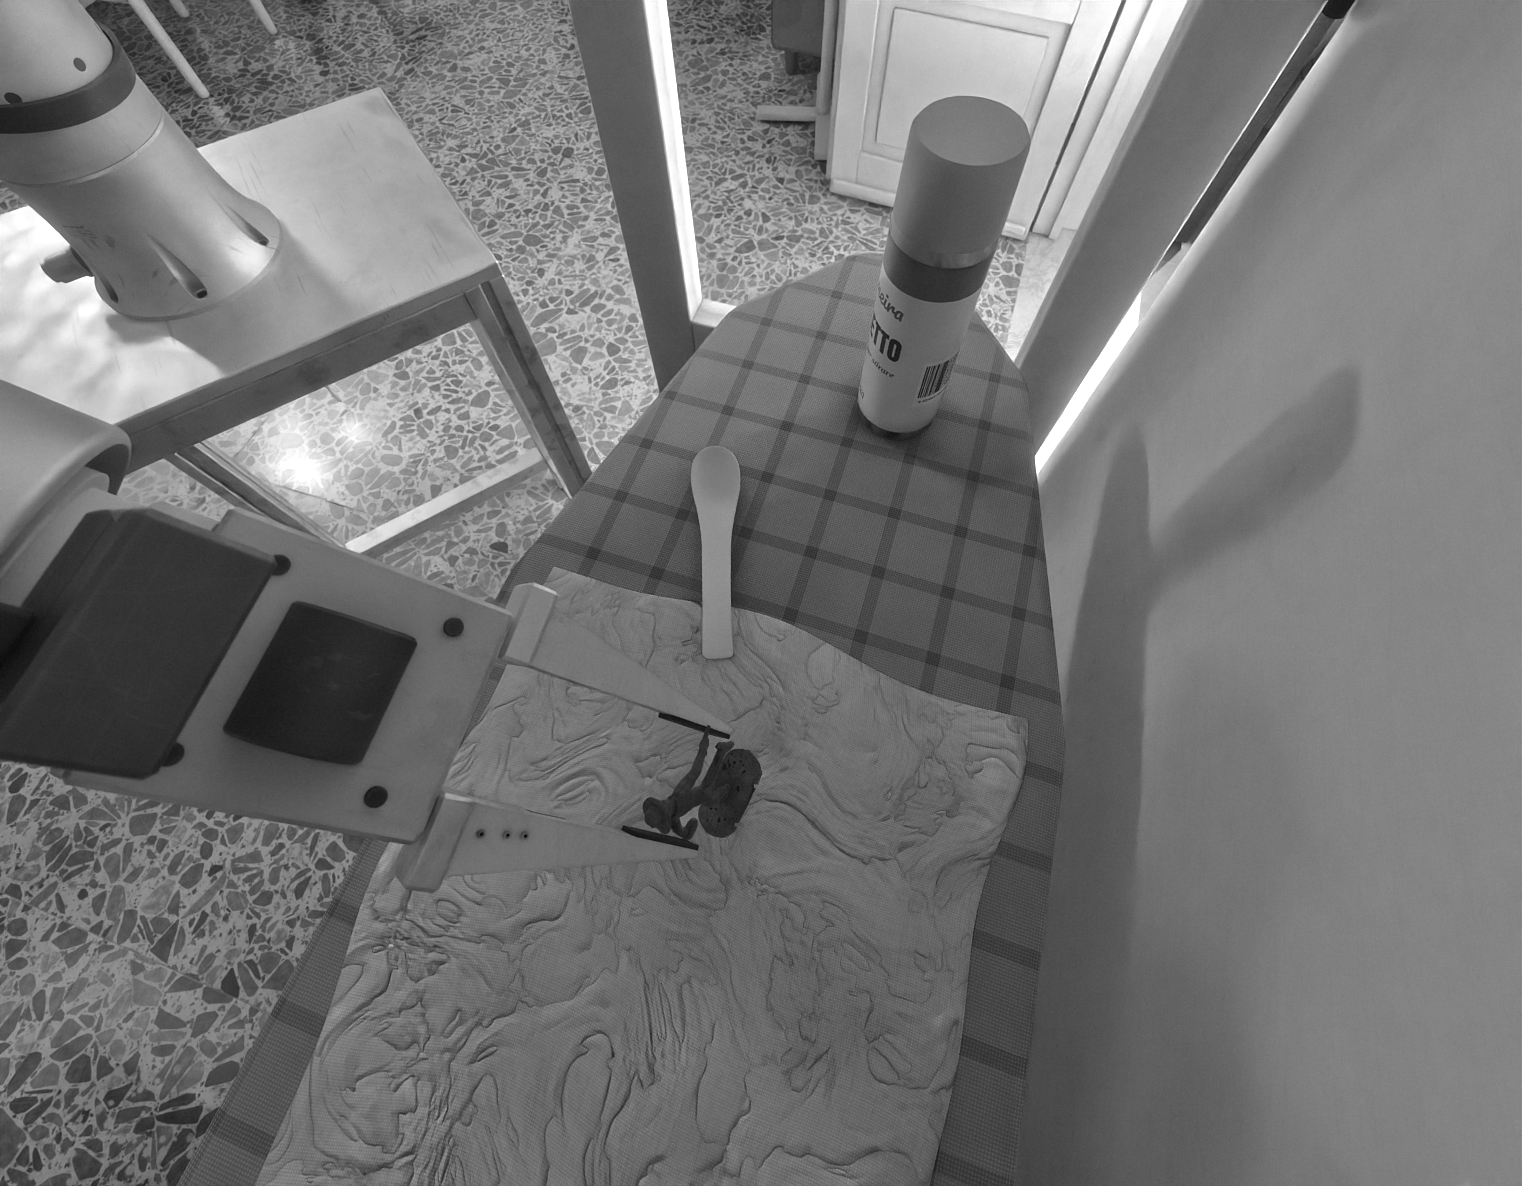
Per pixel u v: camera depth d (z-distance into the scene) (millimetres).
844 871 359
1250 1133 251
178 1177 963
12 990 1065
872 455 479
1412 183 315
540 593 255
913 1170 304
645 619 424
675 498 464
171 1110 997
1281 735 295
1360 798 245
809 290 553
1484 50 293
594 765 384
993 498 463
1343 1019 226
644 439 486
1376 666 255
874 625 422
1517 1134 169
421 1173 304
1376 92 366
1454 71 308
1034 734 392
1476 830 201
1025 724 394
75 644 108
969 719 395
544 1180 303
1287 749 289
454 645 222
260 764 187
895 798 376
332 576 204
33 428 161
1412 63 342
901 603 429
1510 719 200
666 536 451
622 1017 330
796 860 362
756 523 455
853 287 554
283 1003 334
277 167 696
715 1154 307
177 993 1063
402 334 637
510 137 2042
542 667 254
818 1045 325
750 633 419
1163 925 341
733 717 396
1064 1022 412
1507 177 260
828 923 348
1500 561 218
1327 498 310
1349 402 314
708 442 485
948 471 473
